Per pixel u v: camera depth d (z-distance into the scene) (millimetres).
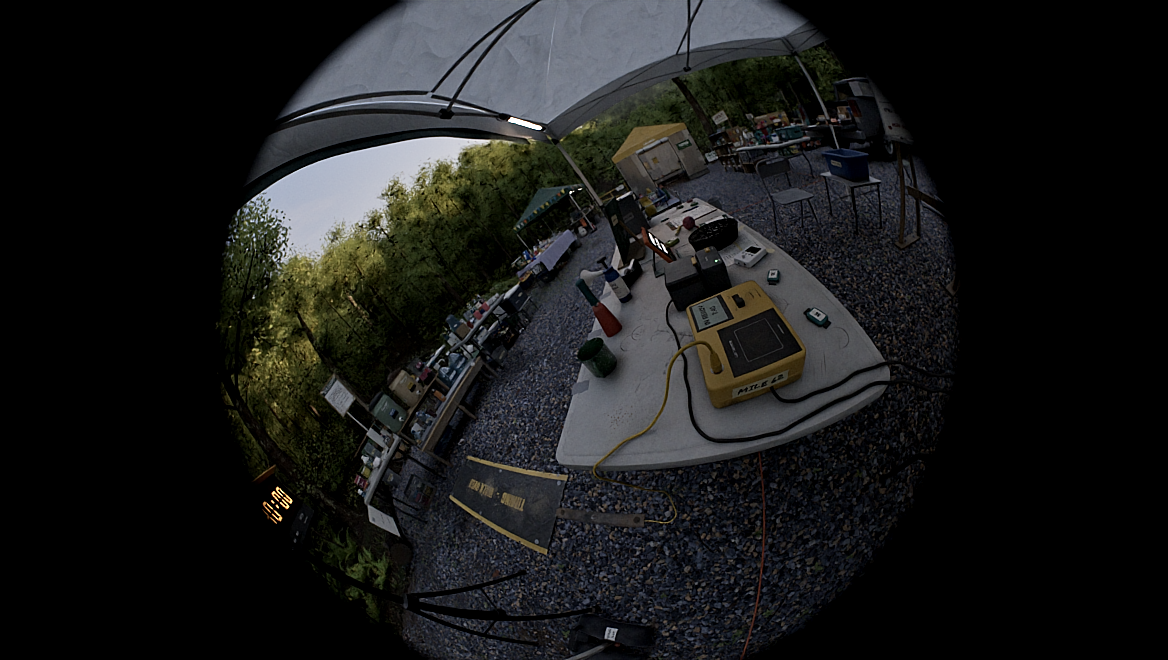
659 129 5636
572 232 6912
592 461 413
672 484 831
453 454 2087
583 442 467
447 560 831
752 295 385
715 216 978
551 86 1090
